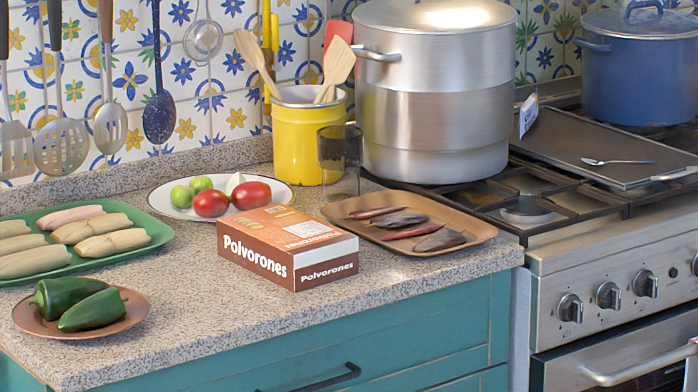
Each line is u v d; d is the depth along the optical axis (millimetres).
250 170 2907
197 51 2728
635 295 2685
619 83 3072
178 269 2454
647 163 2857
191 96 2841
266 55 2850
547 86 3259
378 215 2665
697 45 3077
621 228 2653
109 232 2564
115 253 2497
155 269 2455
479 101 2733
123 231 2530
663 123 3083
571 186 2774
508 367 2647
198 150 2862
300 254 2349
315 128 2778
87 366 2126
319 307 2319
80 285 2278
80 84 2707
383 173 2803
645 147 2946
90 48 2700
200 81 2844
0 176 2583
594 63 3104
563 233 2657
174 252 2522
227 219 2487
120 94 2757
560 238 2635
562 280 2571
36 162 2626
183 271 2446
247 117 2921
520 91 3219
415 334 2491
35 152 2618
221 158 2894
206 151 2871
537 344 2576
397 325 2464
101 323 2208
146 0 2740
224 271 2445
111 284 2398
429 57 2692
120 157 2788
